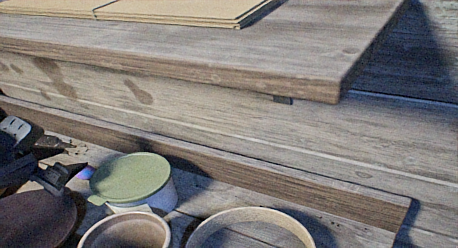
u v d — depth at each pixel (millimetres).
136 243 525
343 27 237
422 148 422
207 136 614
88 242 468
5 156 476
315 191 535
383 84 379
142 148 692
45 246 566
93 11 299
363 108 417
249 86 211
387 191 510
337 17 254
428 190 471
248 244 531
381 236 523
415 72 353
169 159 675
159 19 277
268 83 202
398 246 603
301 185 540
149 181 551
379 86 384
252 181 597
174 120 623
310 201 563
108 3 310
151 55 231
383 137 436
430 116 384
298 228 510
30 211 619
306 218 564
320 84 186
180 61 222
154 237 512
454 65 330
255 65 202
